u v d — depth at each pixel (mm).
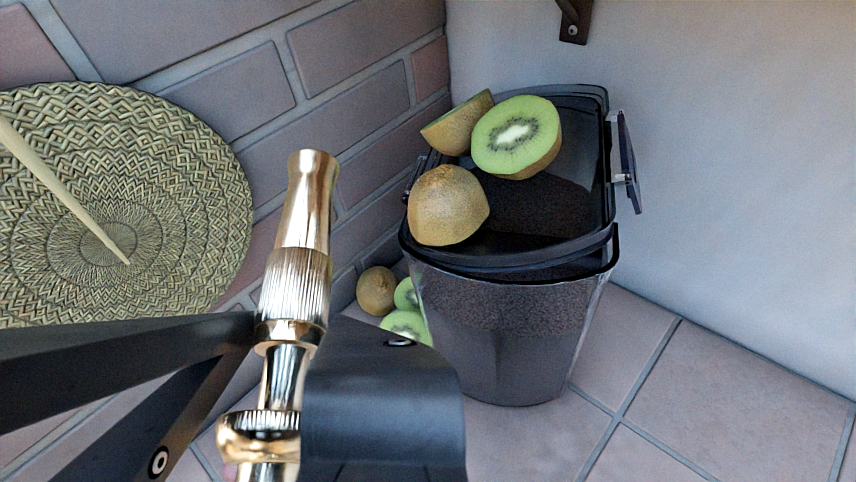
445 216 258
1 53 219
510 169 273
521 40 401
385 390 52
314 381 53
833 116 281
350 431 50
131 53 258
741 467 363
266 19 308
